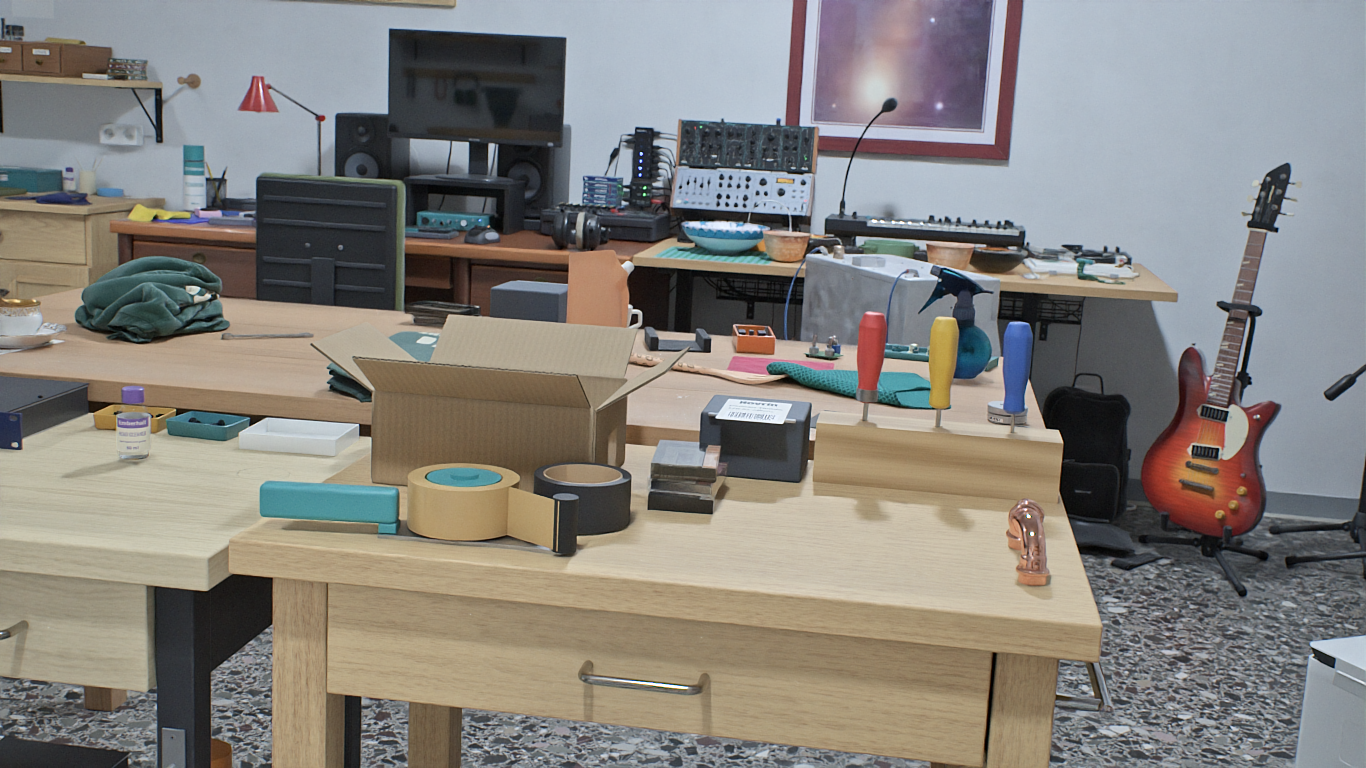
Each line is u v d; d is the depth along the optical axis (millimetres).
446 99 4550
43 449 1807
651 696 1419
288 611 1472
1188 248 4654
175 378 2054
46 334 2197
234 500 1634
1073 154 4658
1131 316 4717
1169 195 4635
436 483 1460
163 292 2323
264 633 3300
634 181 4886
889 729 1388
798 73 4725
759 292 4798
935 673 1371
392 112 4584
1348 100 4508
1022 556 1418
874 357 1740
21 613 1510
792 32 4706
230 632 1605
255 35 5005
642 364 2325
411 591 1417
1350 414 4666
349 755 1961
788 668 1393
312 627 1471
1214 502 4035
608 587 1384
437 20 4899
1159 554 4240
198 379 2055
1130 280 4105
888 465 1739
